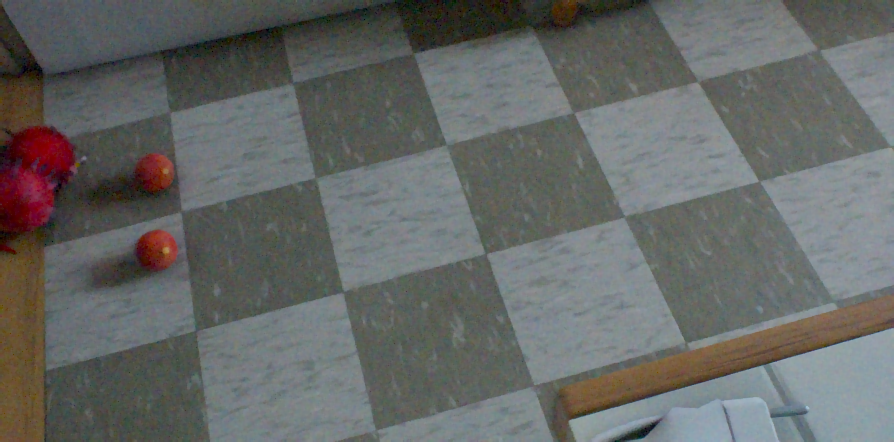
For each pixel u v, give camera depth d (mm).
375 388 1319
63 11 1632
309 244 1477
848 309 378
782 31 1679
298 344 1371
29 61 1761
